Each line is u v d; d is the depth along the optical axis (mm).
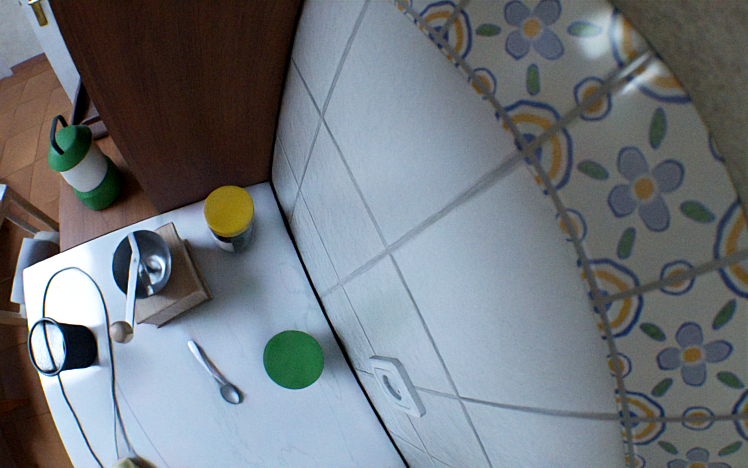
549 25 69
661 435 53
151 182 346
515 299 131
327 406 418
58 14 81
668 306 57
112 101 191
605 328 84
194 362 367
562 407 109
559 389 111
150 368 330
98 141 414
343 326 419
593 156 76
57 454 475
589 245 87
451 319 184
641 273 67
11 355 536
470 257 153
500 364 150
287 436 371
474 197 138
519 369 137
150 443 272
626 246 72
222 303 425
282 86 357
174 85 230
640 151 59
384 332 291
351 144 229
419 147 162
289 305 467
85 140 273
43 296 267
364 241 264
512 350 139
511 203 119
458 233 156
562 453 109
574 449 100
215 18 186
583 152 79
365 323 331
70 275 313
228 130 350
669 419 51
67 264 315
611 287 80
